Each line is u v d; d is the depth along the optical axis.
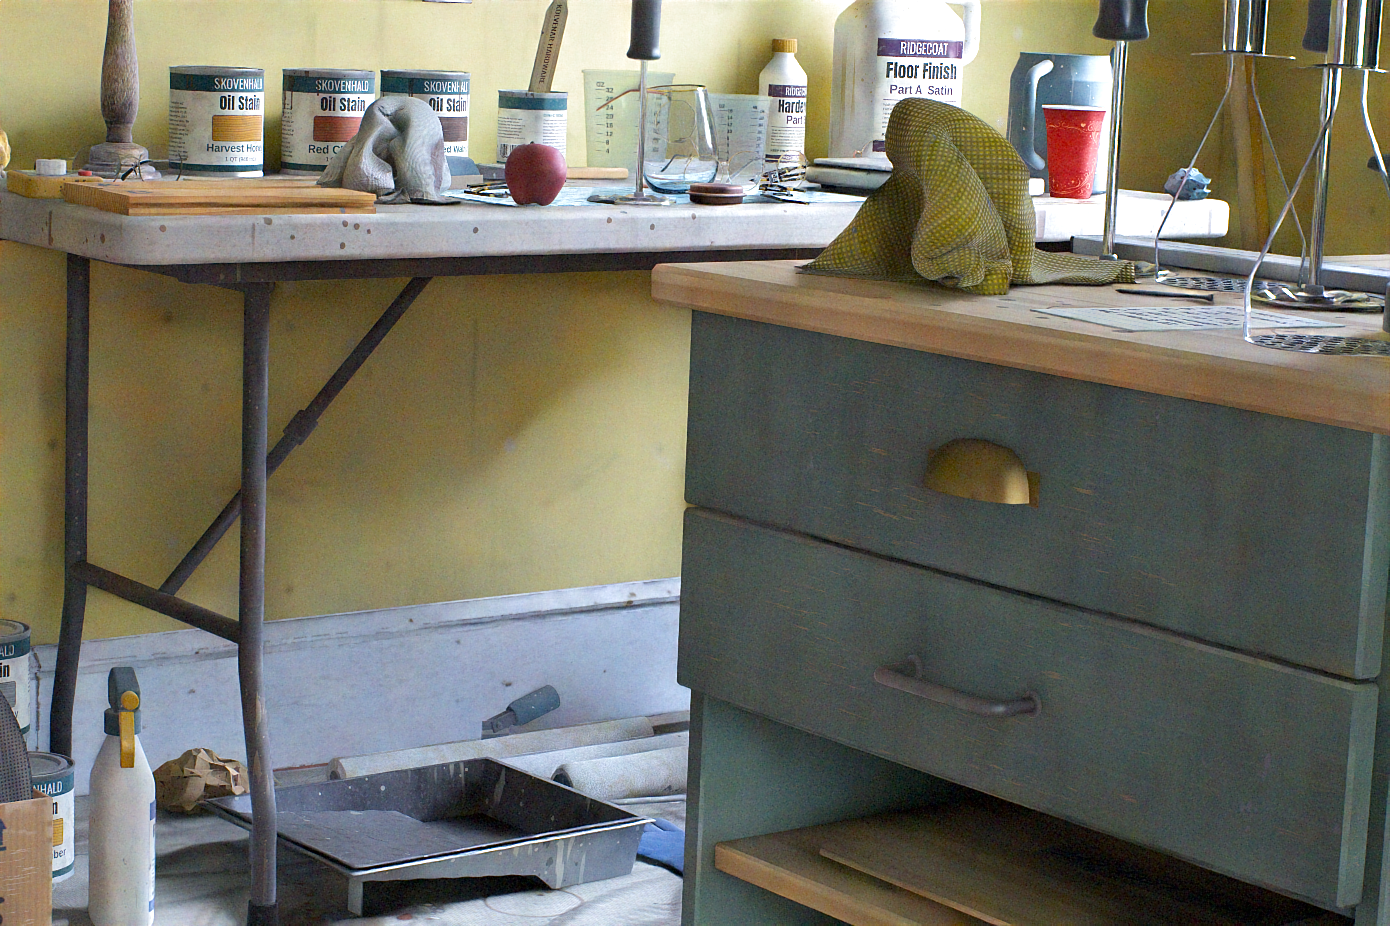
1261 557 1.555
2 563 3.487
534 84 3.682
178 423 3.600
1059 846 1.961
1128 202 3.635
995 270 1.822
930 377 1.749
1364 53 1.588
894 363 1.773
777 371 1.860
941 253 1.815
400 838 3.322
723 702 1.959
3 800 2.787
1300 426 1.529
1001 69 4.320
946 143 1.819
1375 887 1.535
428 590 3.854
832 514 1.827
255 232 2.897
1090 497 1.651
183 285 3.576
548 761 3.670
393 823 3.394
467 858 3.187
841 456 1.817
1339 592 1.516
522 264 3.167
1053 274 1.926
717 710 1.980
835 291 1.809
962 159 1.817
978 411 1.718
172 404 3.591
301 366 3.691
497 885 3.288
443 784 3.515
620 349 3.982
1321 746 1.531
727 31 4.010
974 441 1.715
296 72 3.475
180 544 3.626
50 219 2.937
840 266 1.895
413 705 3.840
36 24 3.412
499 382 3.873
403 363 3.780
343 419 3.739
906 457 1.770
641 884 3.312
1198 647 1.596
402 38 3.708
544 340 3.906
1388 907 1.536
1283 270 2.001
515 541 3.926
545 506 3.946
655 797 3.574
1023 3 4.326
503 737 3.749
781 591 1.871
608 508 4.010
